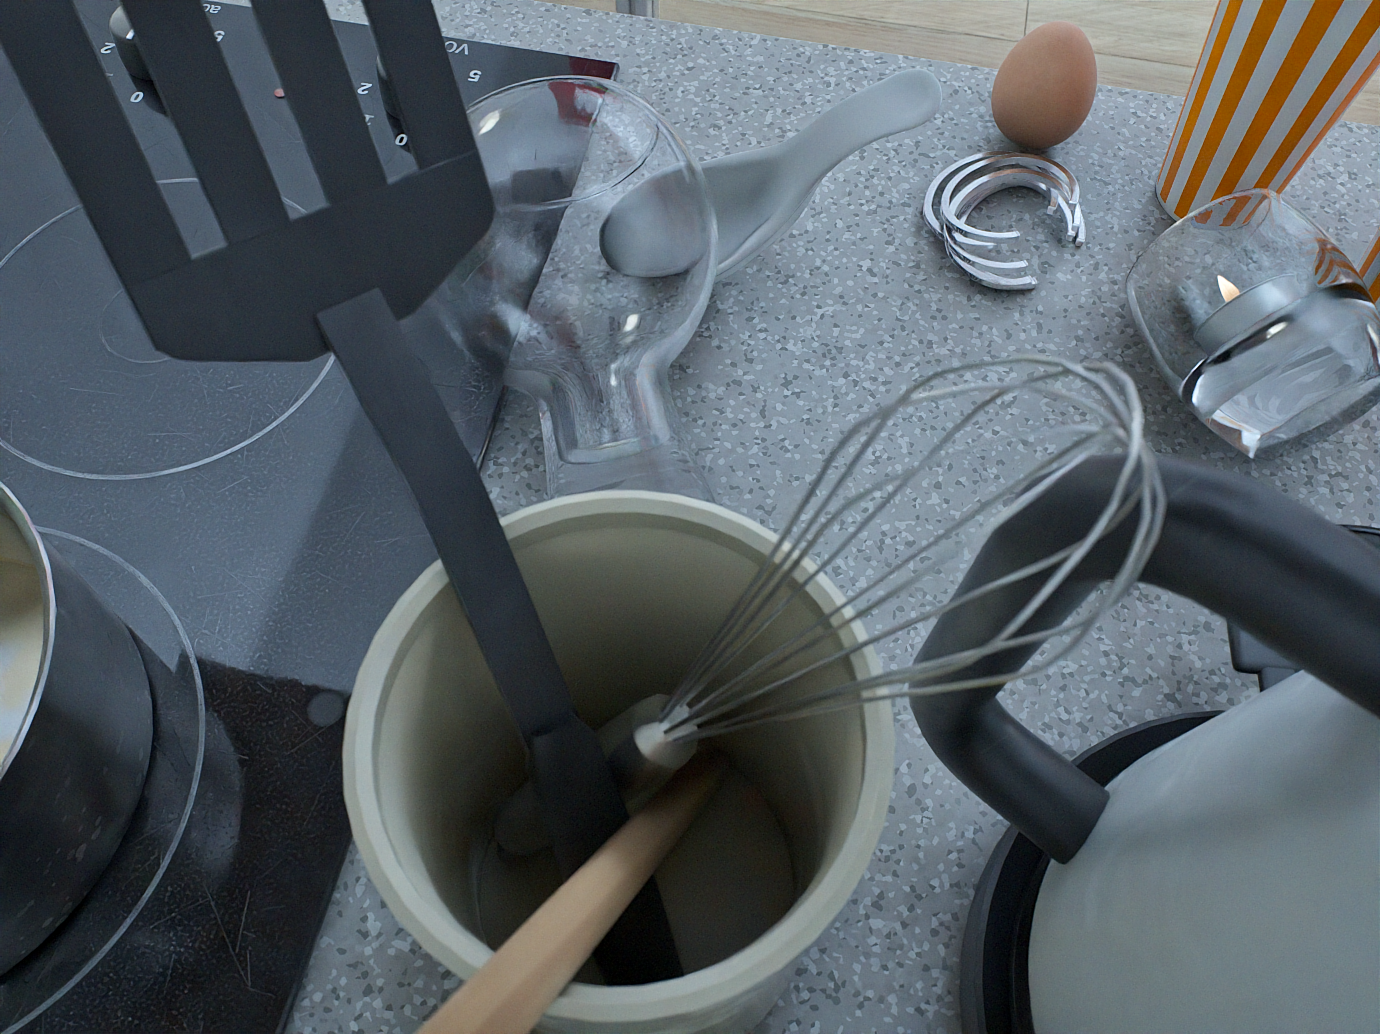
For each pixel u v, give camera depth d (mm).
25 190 505
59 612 329
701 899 360
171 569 416
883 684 201
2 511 360
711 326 479
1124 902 276
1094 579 224
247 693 394
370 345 243
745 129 535
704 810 374
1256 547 196
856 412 459
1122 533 208
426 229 247
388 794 242
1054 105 494
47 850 330
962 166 518
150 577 415
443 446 246
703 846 368
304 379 457
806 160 439
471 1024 166
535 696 268
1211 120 462
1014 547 232
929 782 387
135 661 384
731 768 380
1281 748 232
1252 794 234
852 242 502
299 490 433
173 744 385
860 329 479
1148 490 169
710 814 373
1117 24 1933
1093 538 166
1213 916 236
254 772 381
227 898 361
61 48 200
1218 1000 234
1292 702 242
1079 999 291
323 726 389
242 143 222
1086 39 489
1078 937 296
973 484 443
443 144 243
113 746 353
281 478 435
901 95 416
